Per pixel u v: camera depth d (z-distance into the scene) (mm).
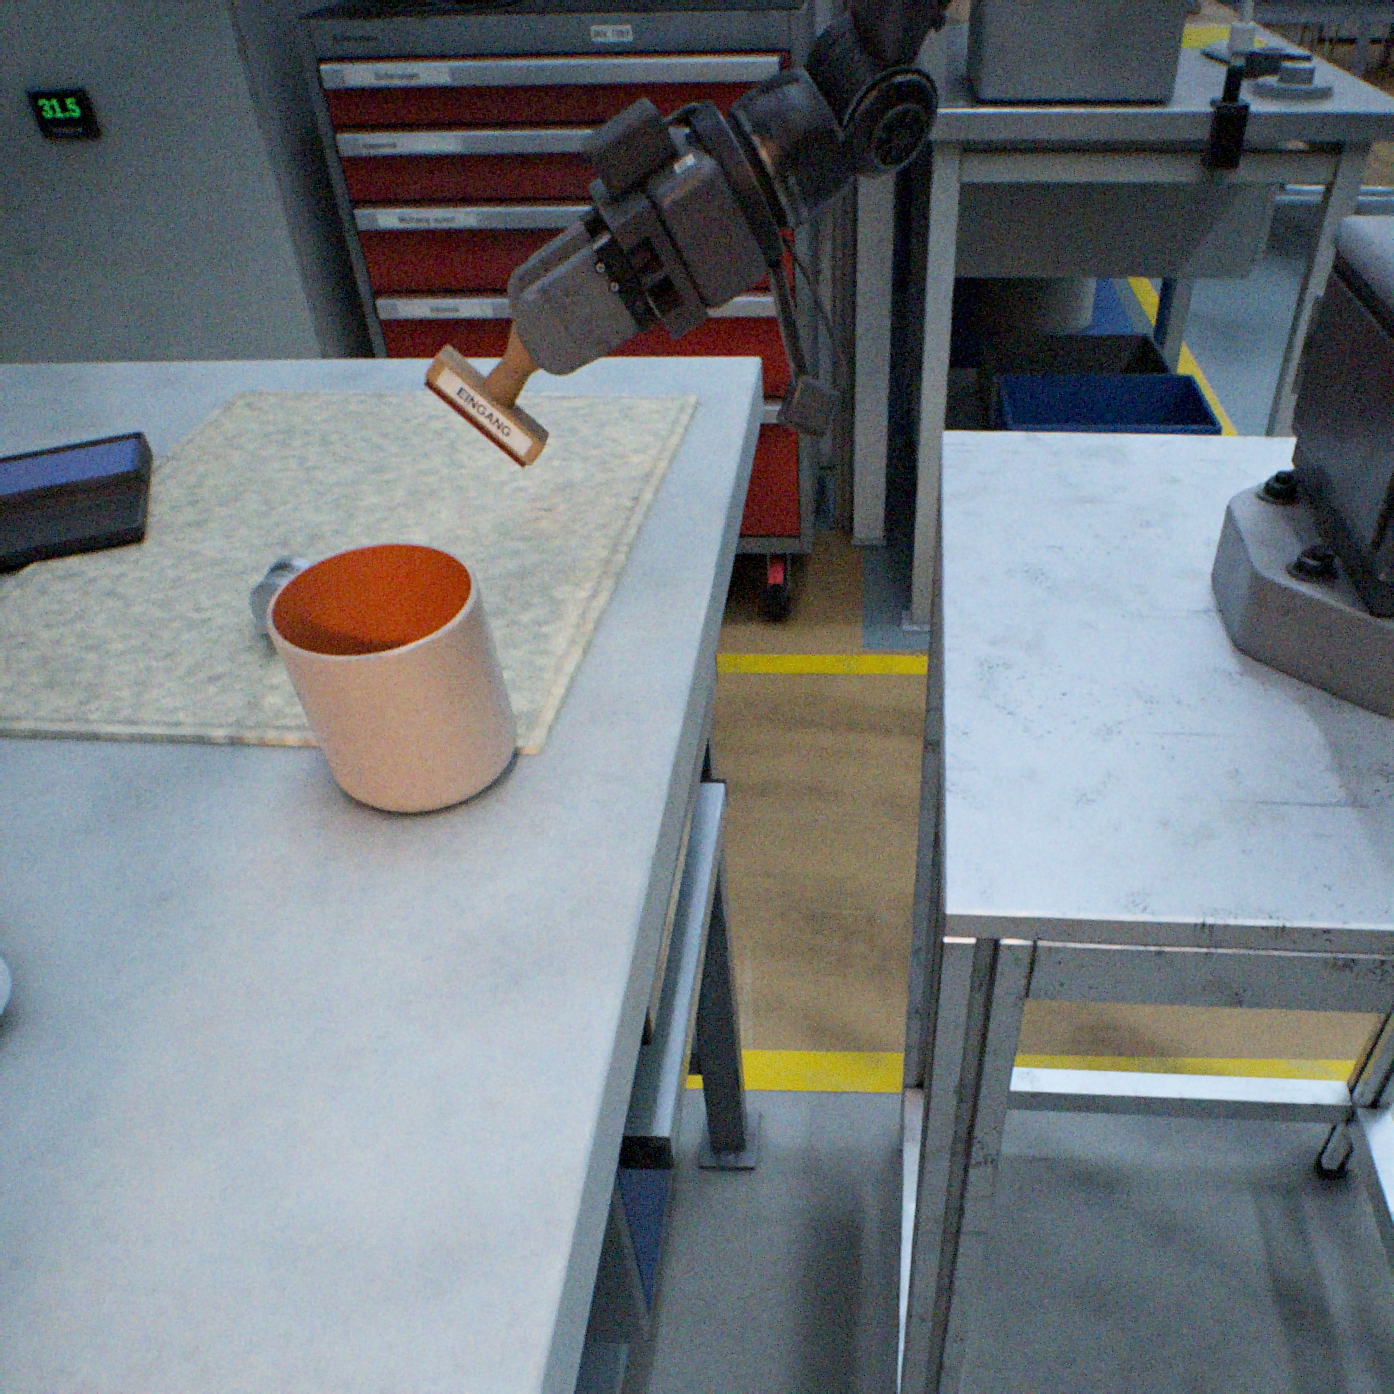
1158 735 588
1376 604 571
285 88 1829
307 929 439
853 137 522
